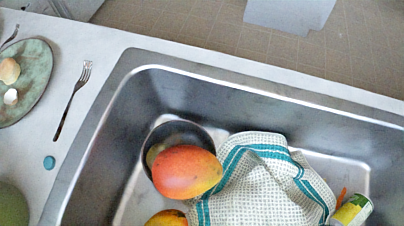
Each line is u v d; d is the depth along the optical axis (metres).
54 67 0.500
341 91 0.463
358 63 1.624
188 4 1.965
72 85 0.473
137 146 0.594
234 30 1.792
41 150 0.388
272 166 0.500
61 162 0.378
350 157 0.573
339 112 0.435
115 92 0.462
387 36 1.801
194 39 1.741
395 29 1.861
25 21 0.600
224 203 0.457
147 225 0.429
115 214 0.505
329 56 1.658
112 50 0.526
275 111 0.499
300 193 0.534
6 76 0.436
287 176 0.499
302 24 1.670
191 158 0.437
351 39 1.762
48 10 1.425
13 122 0.392
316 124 0.492
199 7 1.942
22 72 0.481
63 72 0.492
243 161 0.593
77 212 0.367
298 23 1.676
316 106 0.444
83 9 1.625
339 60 1.638
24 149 0.385
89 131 0.413
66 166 0.373
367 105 0.442
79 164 0.377
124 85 0.479
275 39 1.744
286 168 0.496
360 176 0.552
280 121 0.528
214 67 0.494
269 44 1.716
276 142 0.530
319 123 0.485
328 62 1.627
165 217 0.435
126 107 0.505
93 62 0.507
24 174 0.356
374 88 1.497
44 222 0.308
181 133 0.619
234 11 1.914
